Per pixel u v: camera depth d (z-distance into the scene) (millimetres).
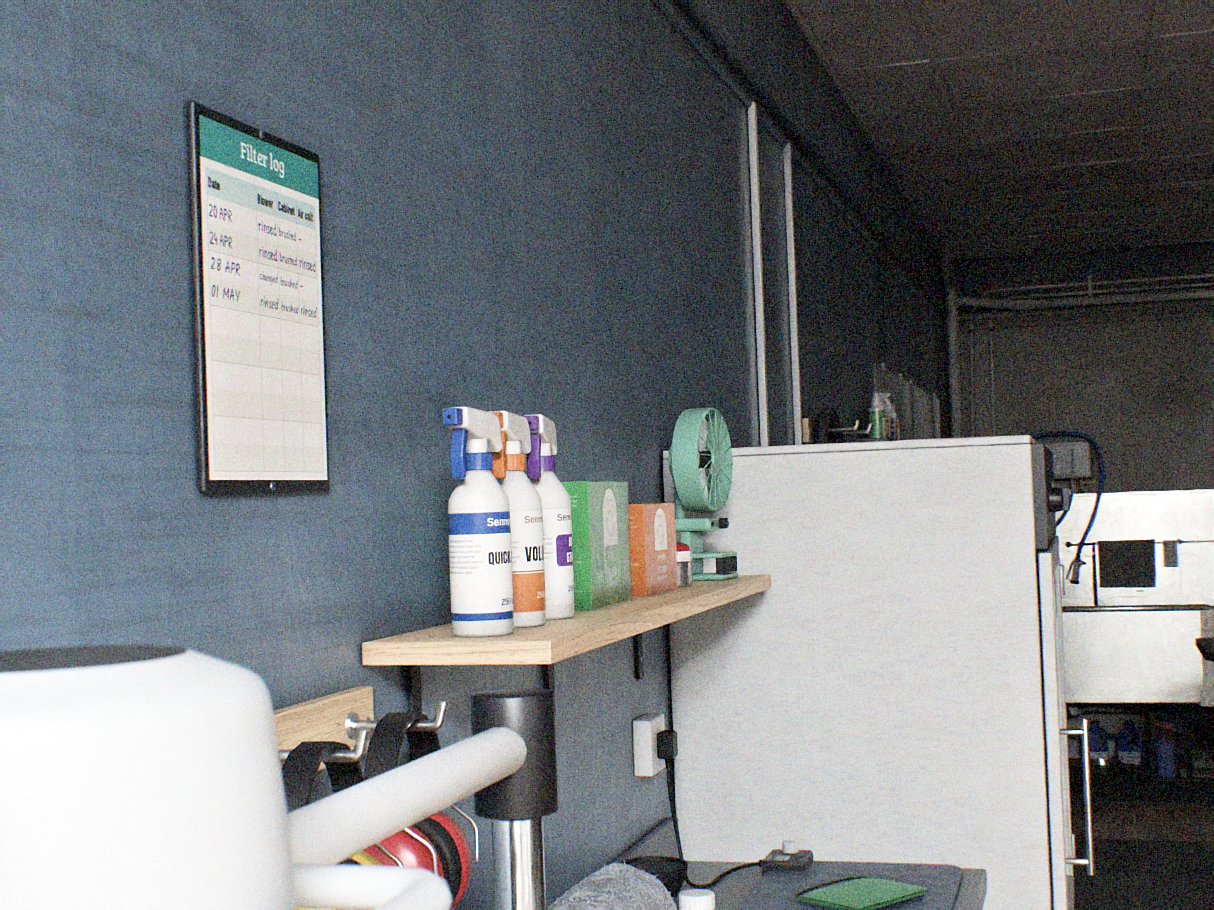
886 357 6016
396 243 1693
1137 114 5564
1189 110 5532
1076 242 8498
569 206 2284
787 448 2653
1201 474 8567
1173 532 8552
